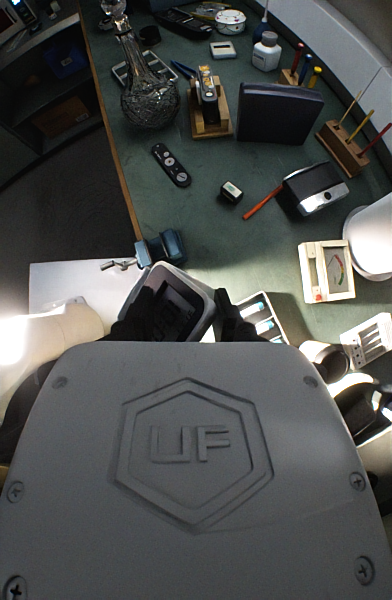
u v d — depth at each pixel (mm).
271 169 402
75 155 1383
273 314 393
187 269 419
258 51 349
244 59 405
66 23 507
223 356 74
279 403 57
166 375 65
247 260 407
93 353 72
